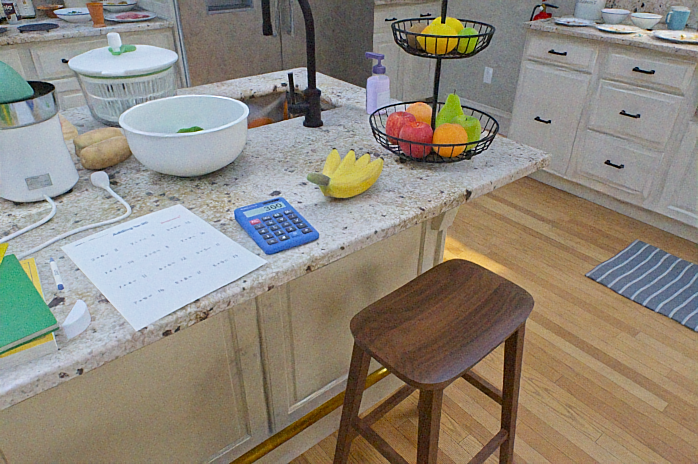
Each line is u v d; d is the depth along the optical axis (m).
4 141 0.880
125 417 1.056
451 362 0.995
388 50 3.751
